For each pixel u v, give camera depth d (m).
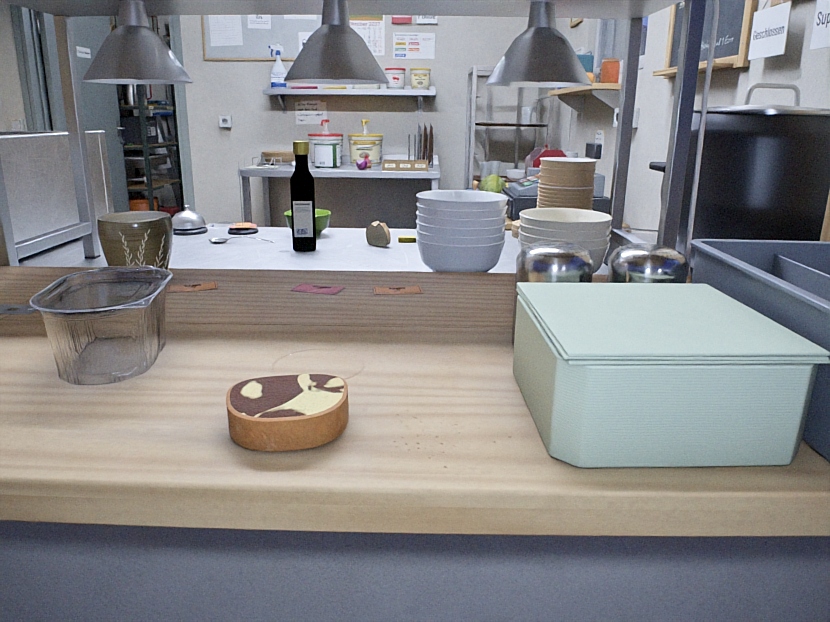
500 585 0.765
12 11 3.955
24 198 1.130
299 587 0.770
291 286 0.797
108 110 5.045
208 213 4.346
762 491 0.366
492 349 0.590
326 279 0.833
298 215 1.214
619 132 1.082
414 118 4.137
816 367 0.384
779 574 0.755
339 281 0.824
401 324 0.657
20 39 4.007
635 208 2.428
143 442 0.414
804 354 0.375
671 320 0.433
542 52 0.888
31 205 1.152
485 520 0.372
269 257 1.185
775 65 1.454
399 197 4.295
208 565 0.763
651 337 0.398
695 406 0.378
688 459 0.389
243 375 0.524
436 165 4.115
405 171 3.650
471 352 0.582
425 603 0.775
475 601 0.773
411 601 0.774
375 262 1.154
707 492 0.366
